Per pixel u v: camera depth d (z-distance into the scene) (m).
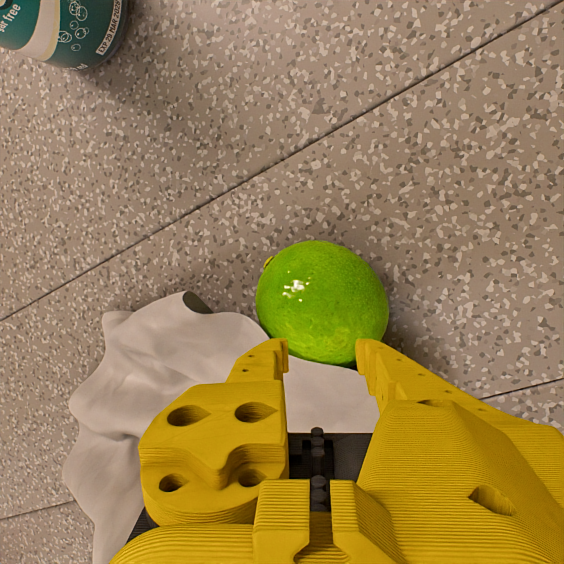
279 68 0.191
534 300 0.171
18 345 0.287
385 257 0.189
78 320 0.263
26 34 0.174
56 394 0.282
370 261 0.192
